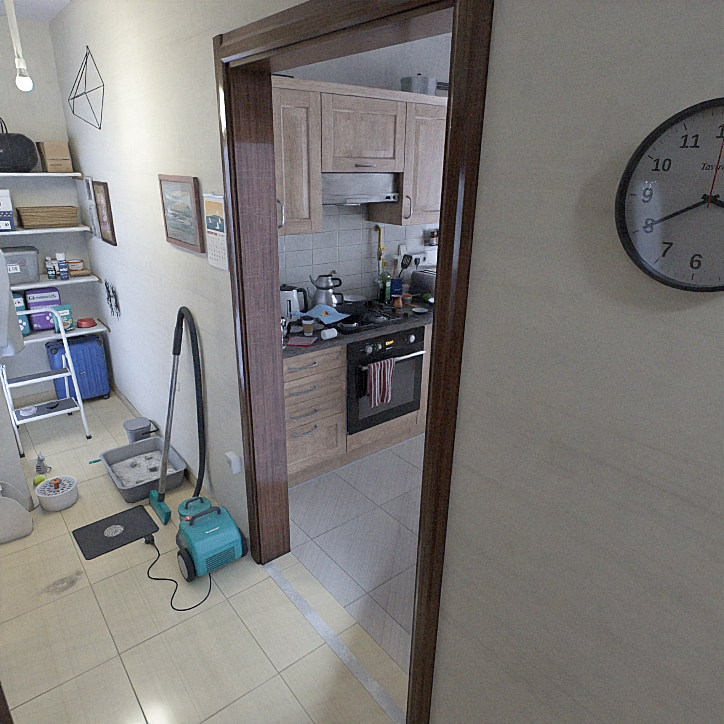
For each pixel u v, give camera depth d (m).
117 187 3.053
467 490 1.283
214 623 2.190
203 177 2.097
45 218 3.563
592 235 0.905
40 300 3.767
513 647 1.273
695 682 0.929
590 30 0.837
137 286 3.161
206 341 2.454
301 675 1.975
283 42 1.467
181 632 2.146
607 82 0.833
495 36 0.969
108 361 4.282
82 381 4.018
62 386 3.939
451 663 1.484
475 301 1.138
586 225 0.909
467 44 1.003
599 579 1.041
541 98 0.925
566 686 1.167
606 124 0.848
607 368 0.934
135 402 3.841
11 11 2.168
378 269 3.627
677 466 0.874
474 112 1.029
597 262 0.908
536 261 1.001
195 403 2.771
